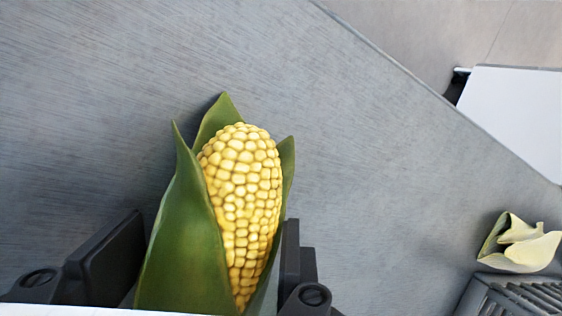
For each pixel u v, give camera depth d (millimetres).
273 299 220
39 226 129
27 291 89
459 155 289
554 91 1311
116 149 135
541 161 1302
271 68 160
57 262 137
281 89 167
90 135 128
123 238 123
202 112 149
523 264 370
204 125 140
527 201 426
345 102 194
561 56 2323
